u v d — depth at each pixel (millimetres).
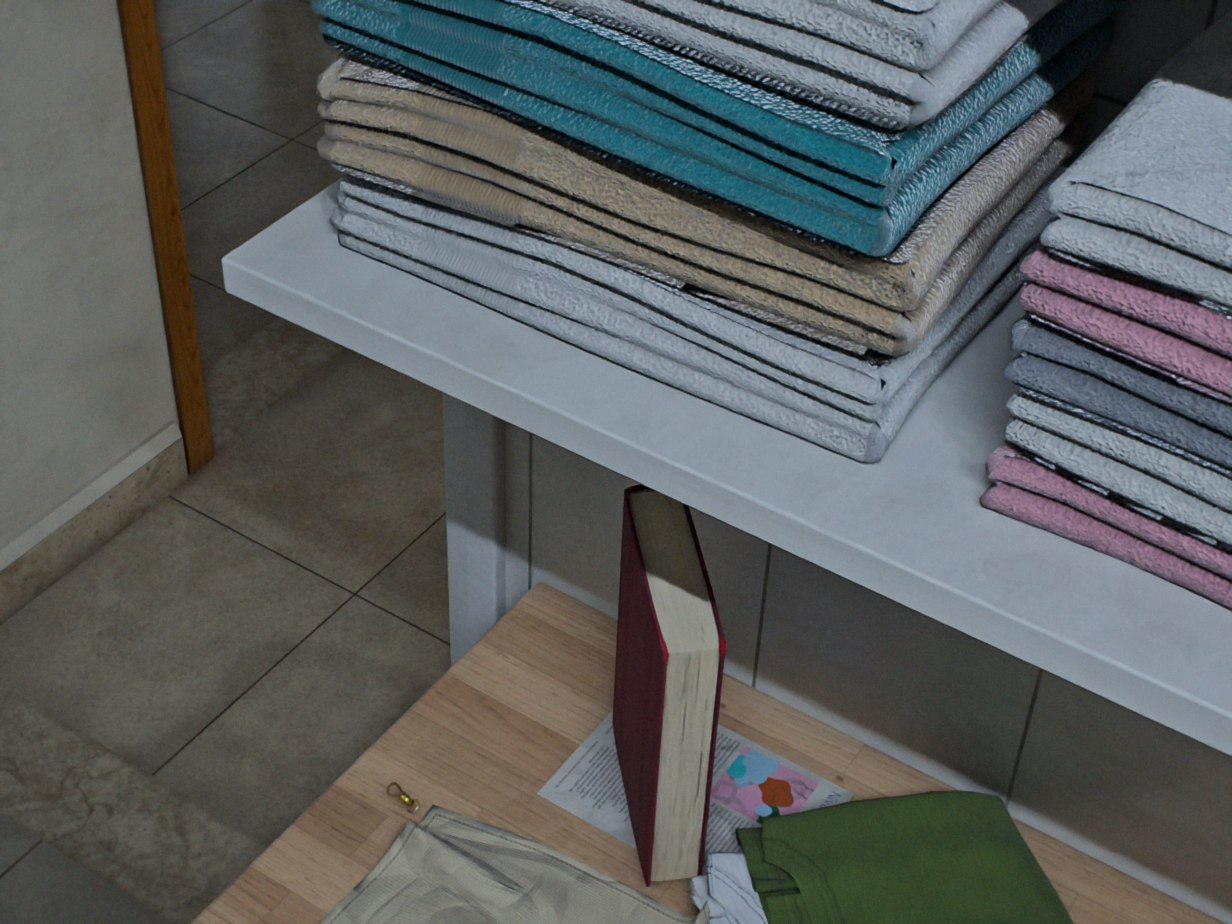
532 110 842
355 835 1275
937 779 1335
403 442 2911
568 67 823
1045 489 815
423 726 1350
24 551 2579
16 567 2572
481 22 844
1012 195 888
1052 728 1244
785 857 1242
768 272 831
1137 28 950
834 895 1216
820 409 858
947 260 841
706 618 1133
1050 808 1286
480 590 1500
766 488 846
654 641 1132
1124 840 1262
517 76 838
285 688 2521
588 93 824
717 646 1116
